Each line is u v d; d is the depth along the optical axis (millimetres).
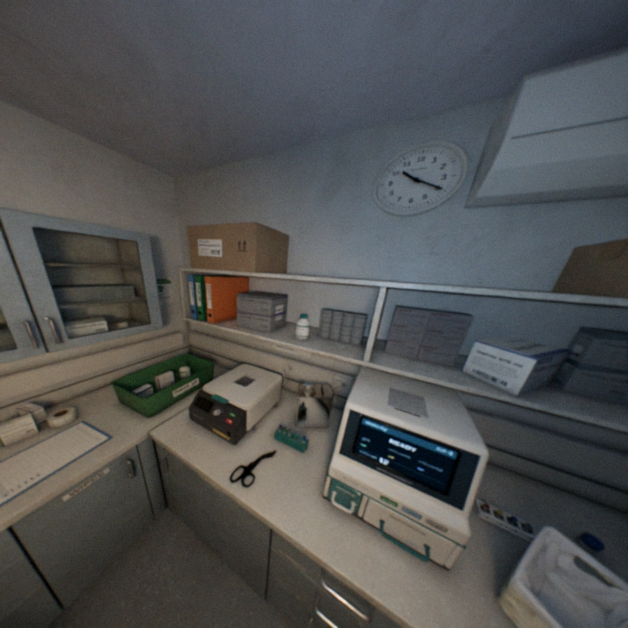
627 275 404
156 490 969
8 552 568
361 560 499
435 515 470
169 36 461
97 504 747
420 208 683
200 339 1440
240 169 989
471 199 581
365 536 545
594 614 427
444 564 488
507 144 441
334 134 753
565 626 412
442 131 627
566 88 386
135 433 829
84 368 1012
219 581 868
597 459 622
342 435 590
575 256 531
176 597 820
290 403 1075
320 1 386
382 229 770
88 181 905
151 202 1138
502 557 520
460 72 502
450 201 659
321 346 749
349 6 391
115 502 806
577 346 524
